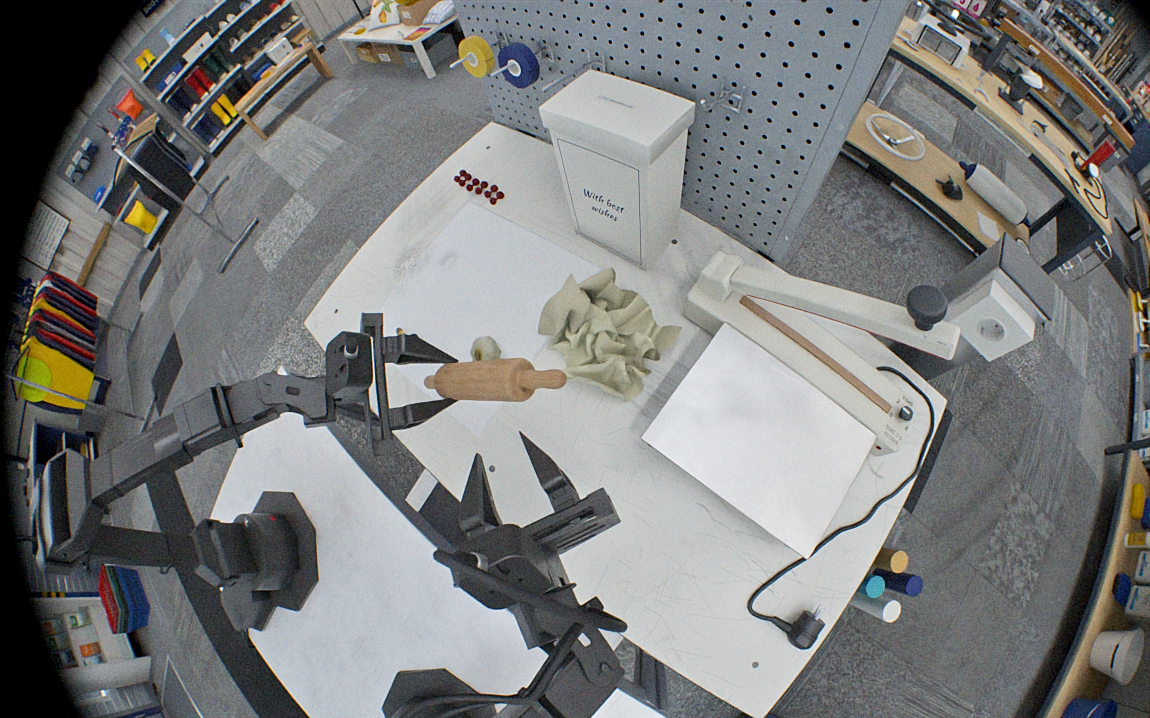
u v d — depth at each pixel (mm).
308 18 2084
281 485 504
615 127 330
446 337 542
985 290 341
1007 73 2205
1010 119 842
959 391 1423
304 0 1863
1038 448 1348
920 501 1328
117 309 1833
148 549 212
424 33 1678
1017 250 315
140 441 171
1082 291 1556
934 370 532
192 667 1116
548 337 537
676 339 533
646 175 368
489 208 594
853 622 1237
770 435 438
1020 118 853
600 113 336
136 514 1333
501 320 545
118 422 1507
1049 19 1606
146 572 1238
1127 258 1662
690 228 573
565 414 513
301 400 285
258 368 1528
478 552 206
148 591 1206
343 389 261
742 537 474
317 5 2044
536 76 412
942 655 1172
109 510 1327
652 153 337
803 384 450
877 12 176
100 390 1476
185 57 1067
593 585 465
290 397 278
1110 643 781
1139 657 623
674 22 295
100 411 1462
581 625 240
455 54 2071
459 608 465
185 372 1558
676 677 1219
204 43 1153
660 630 451
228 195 1932
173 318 1677
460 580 197
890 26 180
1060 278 1572
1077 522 1245
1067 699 841
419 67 2041
